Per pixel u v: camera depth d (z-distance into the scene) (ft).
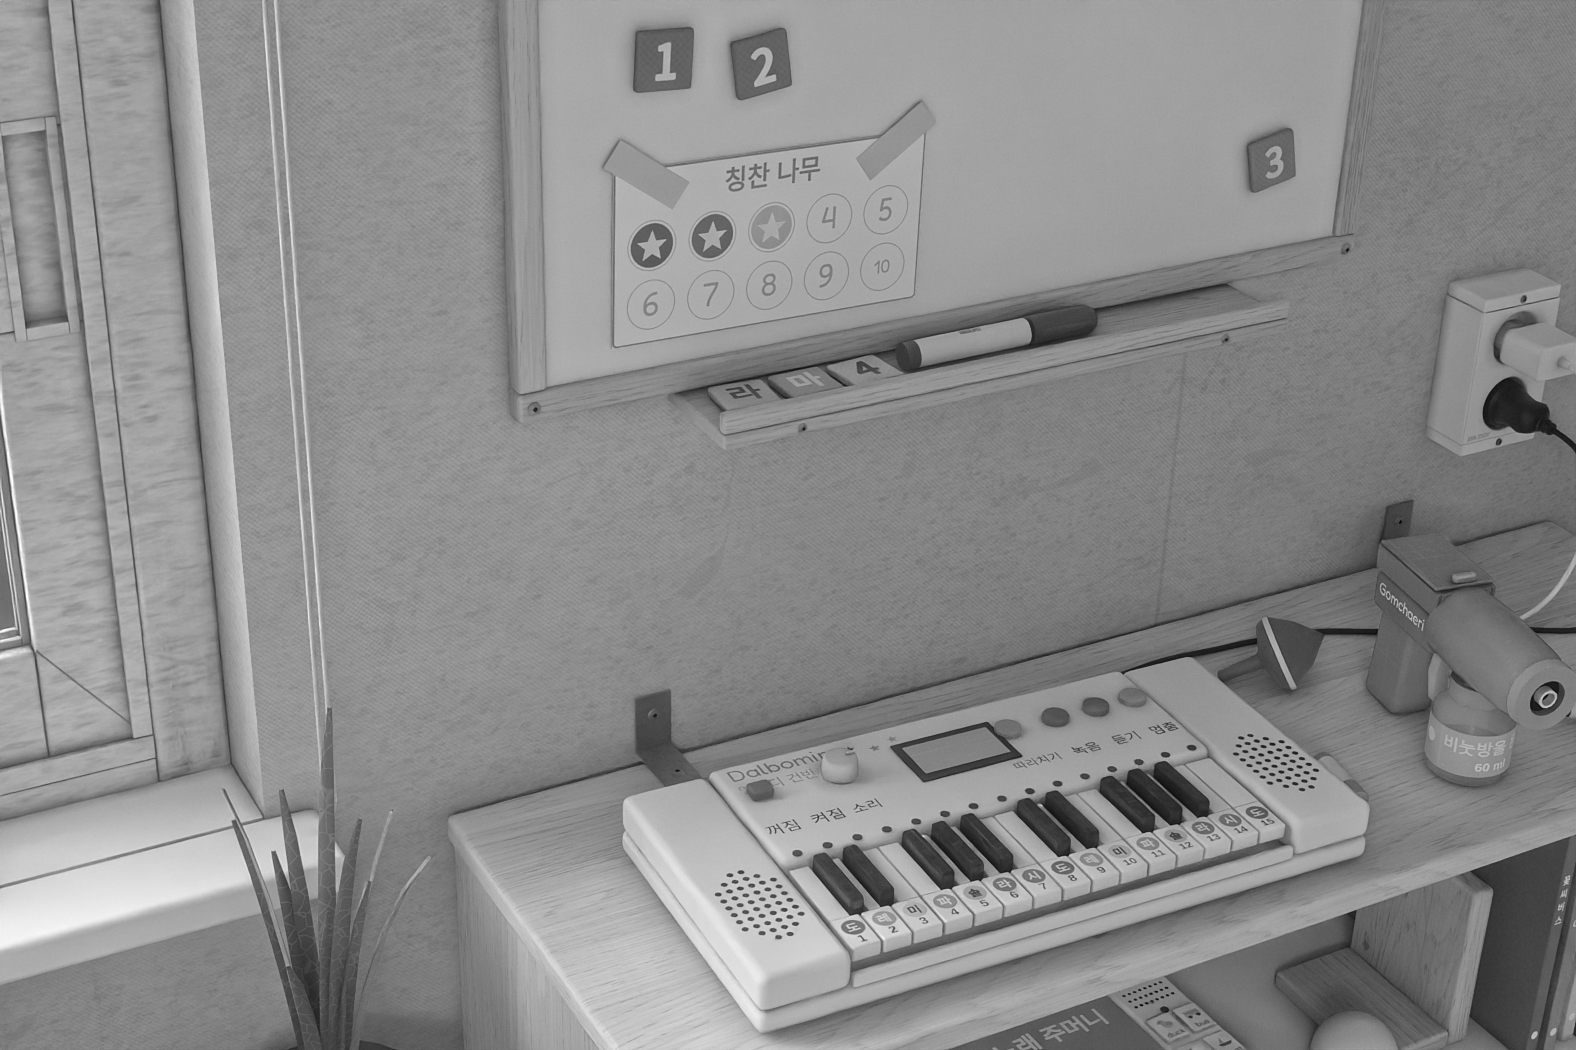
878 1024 4.400
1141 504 5.547
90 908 4.517
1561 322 5.954
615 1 4.359
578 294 4.578
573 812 4.956
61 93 4.217
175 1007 4.881
